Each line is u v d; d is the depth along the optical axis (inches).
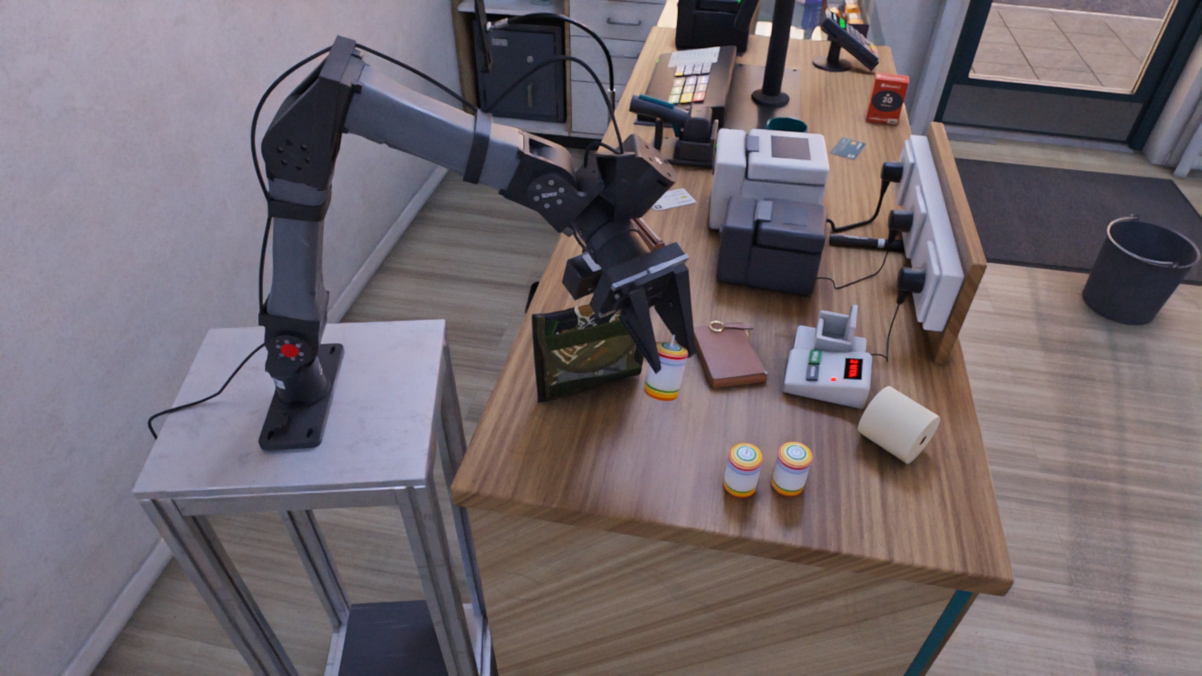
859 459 37.37
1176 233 102.10
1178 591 72.85
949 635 37.63
